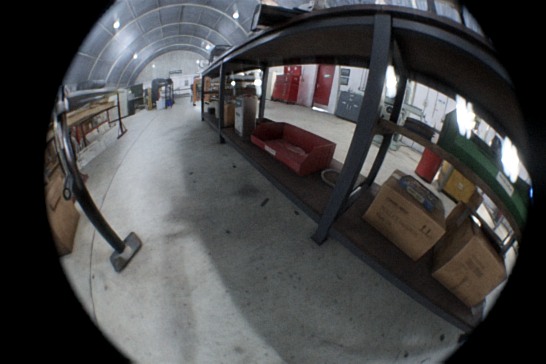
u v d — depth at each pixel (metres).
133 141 1.006
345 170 0.332
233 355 0.124
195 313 0.200
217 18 3.659
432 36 0.069
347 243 0.383
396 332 0.150
